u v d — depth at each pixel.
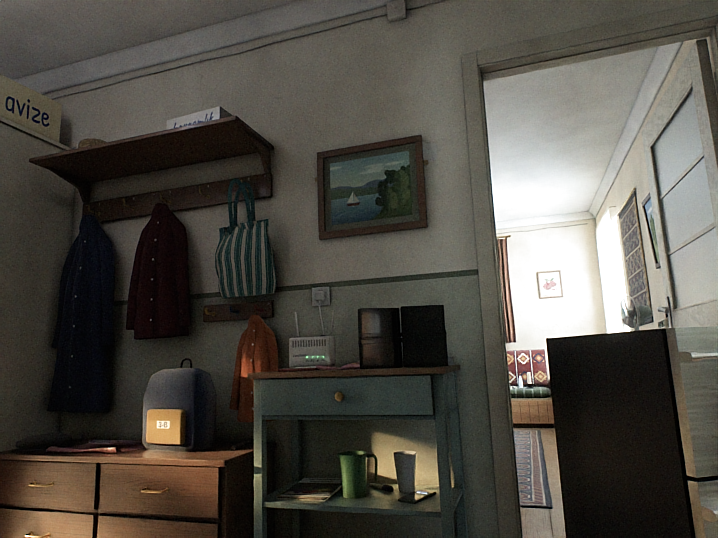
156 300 2.393
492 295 2.020
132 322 2.448
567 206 6.094
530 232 6.575
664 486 1.300
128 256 2.643
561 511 2.610
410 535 1.984
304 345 2.090
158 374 2.182
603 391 1.522
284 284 2.329
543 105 3.584
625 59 3.055
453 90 2.216
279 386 1.854
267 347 2.223
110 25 2.580
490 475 1.926
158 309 2.378
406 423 2.056
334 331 2.216
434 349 1.807
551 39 2.106
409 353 1.804
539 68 2.218
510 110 3.640
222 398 2.339
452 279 2.088
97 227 2.627
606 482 1.508
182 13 2.512
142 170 2.654
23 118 2.592
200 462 1.868
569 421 1.680
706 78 2.019
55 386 2.506
